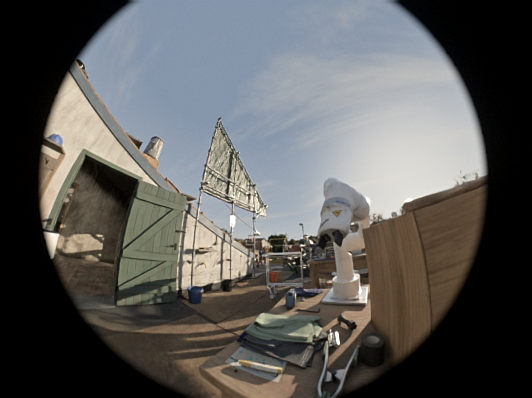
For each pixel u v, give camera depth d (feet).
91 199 6.978
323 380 0.273
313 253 5.968
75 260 4.157
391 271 0.490
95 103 3.267
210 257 8.727
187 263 6.951
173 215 6.606
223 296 6.738
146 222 5.258
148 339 1.839
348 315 0.899
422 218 0.326
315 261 5.131
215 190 10.565
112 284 4.068
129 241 4.259
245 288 8.609
